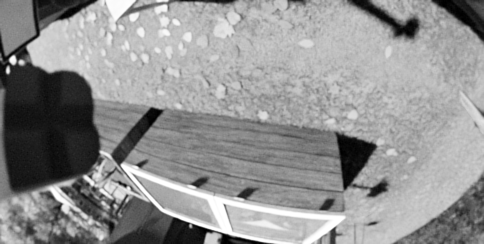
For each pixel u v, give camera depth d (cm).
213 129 144.6
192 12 104.2
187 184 106.4
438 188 143.6
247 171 113.2
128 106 177.3
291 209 91.4
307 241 128.4
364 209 213.6
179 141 135.2
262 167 115.2
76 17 117.9
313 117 135.5
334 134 134.7
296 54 107.5
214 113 159.7
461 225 95.0
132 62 143.9
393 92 100.1
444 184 132.8
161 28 116.0
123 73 155.9
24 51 184.0
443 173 125.2
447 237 127.2
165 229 284.0
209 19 105.6
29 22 16.9
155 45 127.0
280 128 142.9
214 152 126.2
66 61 168.7
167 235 281.8
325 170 109.7
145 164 117.5
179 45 122.2
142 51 133.5
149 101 172.4
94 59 152.8
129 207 312.2
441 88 78.5
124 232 265.9
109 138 138.4
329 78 111.4
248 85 132.4
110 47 137.5
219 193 101.9
